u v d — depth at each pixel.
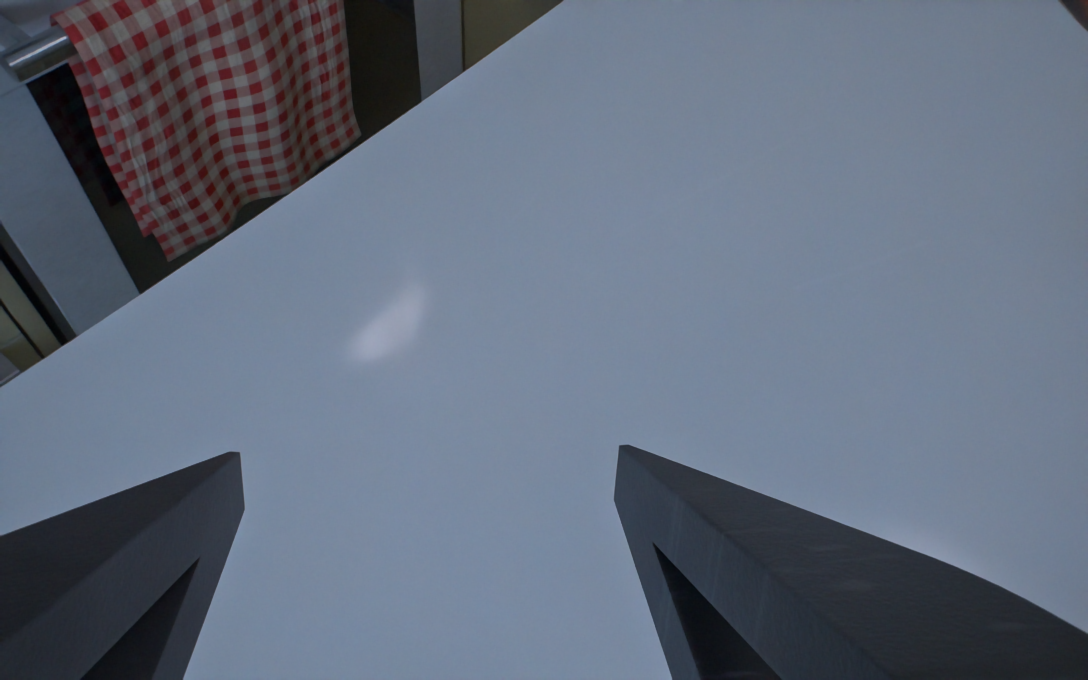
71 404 0.569
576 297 0.630
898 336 0.628
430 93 1.202
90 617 0.094
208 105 0.842
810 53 0.769
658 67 0.752
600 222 0.665
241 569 0.522
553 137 0.706
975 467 0.580
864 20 0.792
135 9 0.740
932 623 0.083
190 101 0.823
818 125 0.727
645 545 0.134
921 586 0.091
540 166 0.690
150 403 0.572
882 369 0.613
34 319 0.977
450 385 0.589
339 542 0.533
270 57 0.843
